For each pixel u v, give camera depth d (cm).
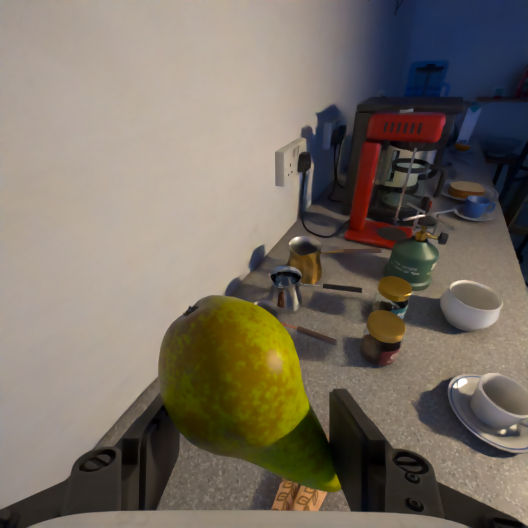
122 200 33.7
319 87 80.1
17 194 24.5
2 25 21.0
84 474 7.1
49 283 28.7
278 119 63.3
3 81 21.8
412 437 38.4
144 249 38.6
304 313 58.2
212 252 53.6
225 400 8.5
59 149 26.4
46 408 32.0
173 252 44.0
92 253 32.0
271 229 76.0
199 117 41.4
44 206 26.5
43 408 31.7
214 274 56.3
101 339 36.2
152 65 32.6
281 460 10.2
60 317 30.7
